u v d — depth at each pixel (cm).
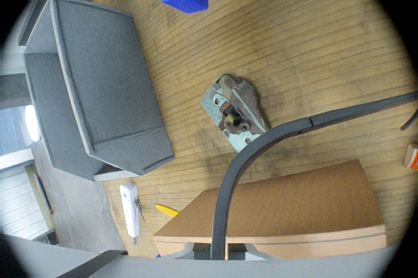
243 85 21.1
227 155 25.5
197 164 28.6
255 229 14.0
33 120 142.2
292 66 19.1
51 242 499.6
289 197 16.5
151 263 5.8
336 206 12.4
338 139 18.4
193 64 25.0
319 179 17.3
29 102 59.2
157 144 28.3
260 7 19.2
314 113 19.0
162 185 33.8
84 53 21.3
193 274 5.2
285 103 20.3
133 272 5.2
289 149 21.2
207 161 27.5
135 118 26.0
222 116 23.9
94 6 22.9
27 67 26.4
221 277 5.0
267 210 15.9
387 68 14.7
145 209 38.3
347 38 15.9
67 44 19.7
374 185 17.4
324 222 11.5
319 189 15.6
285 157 21.6
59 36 18.7
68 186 288.9
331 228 10.7
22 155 355.7
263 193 19.5
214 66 23.5
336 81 17.3
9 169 336.4
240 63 21.8
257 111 21.0
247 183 24.4
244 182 25.1
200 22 23.1
